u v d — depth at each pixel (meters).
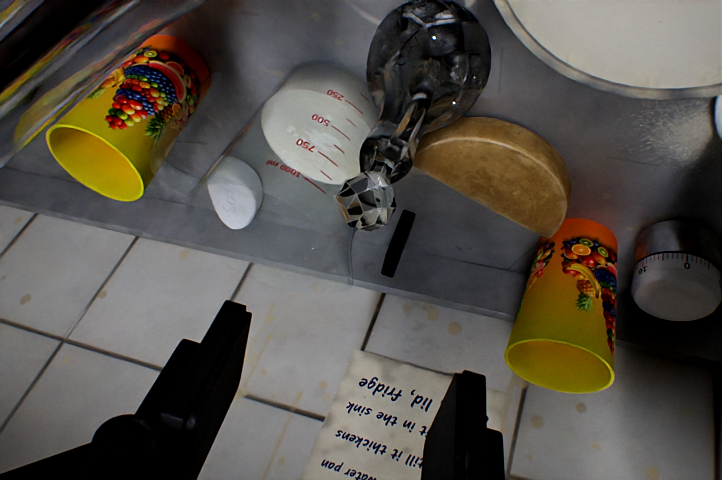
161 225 0.694
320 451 0.518
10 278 0.690
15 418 0.577
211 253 0.676
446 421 0.147
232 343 0.141
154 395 0.132
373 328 0.591
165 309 0.636
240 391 0.564
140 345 0.611
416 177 0.537
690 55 0.283
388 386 0.548
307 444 0.526
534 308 0.462
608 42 0.296
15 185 0.770
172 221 0.696
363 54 0.451
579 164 0.463
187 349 0.145
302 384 0.562
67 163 0.480
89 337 0.625
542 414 0.517
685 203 0.457
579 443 0.498
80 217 0.719
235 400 0.560
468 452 0.129
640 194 0.465
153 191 0.712
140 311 0.638
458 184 0.481
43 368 0.609
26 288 0.678
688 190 0.447
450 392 0.152
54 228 0.732
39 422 0.571
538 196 0.465
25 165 0.771
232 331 0.144
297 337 0.595
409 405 0.535
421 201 0.560
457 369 0.553
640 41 0.297
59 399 0.584
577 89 0.412
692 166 0.429
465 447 0.130
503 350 0.559
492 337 0.569
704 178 0.434
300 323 0.604
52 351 0.620
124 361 0.602
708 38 0.285
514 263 0.585
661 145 0.424
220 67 0.513
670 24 0.300
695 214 0.462
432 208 0.563
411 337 0.579
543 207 0.472
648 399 0.514
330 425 0.532
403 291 0.598
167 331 0.618
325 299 0.619
